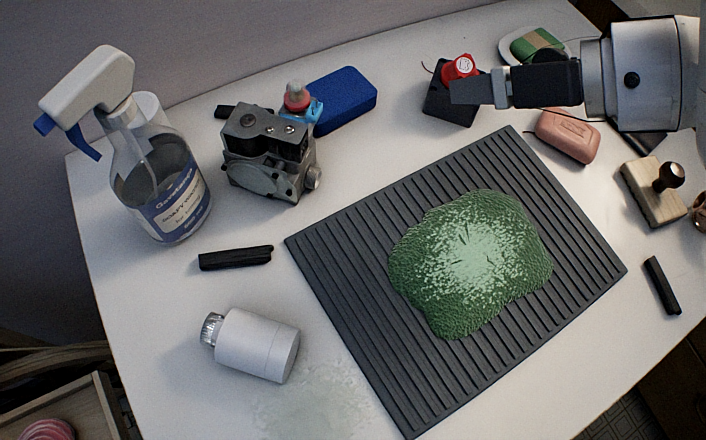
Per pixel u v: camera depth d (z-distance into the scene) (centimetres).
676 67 24.4
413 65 60.9
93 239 46.1
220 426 39.0
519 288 45.9
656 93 25.8
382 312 44.6
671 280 49.1
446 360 42.7
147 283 44.5
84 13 37.6
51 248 64.4
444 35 64.5
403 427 39.8
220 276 45.6
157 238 44.0
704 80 19.7
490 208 49.8
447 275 46.0
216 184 50.3
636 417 114.2
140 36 43.8
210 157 51.8
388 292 45.4
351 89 53.8
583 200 53.2
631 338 45.5
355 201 50.6
